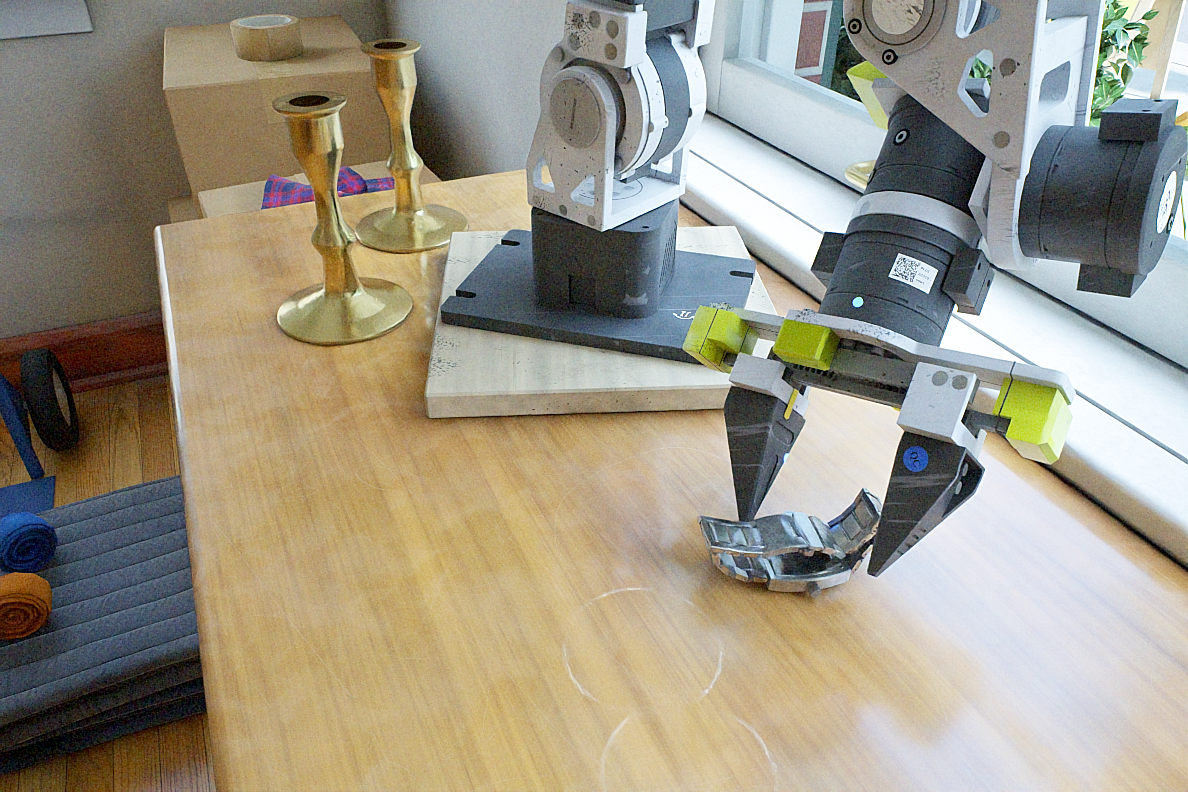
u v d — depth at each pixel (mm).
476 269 584
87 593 1247
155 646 1168
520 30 1114
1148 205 317
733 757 320
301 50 1390
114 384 1900
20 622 1165
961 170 368
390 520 422
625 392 487
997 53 317
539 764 317
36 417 1594
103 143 1678
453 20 1362
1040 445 330
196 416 491
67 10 1532
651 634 367
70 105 1622
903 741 326
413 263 650
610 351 518
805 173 752
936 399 345
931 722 333
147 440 1742
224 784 311
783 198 705
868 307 365
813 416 495
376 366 534
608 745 324
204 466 455
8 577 1161
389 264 648
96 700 1145
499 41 1195
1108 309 533
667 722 332
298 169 1363
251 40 1337
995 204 348
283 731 328
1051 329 537
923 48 334
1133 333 522
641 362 508
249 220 713
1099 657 358
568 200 502
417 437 476
